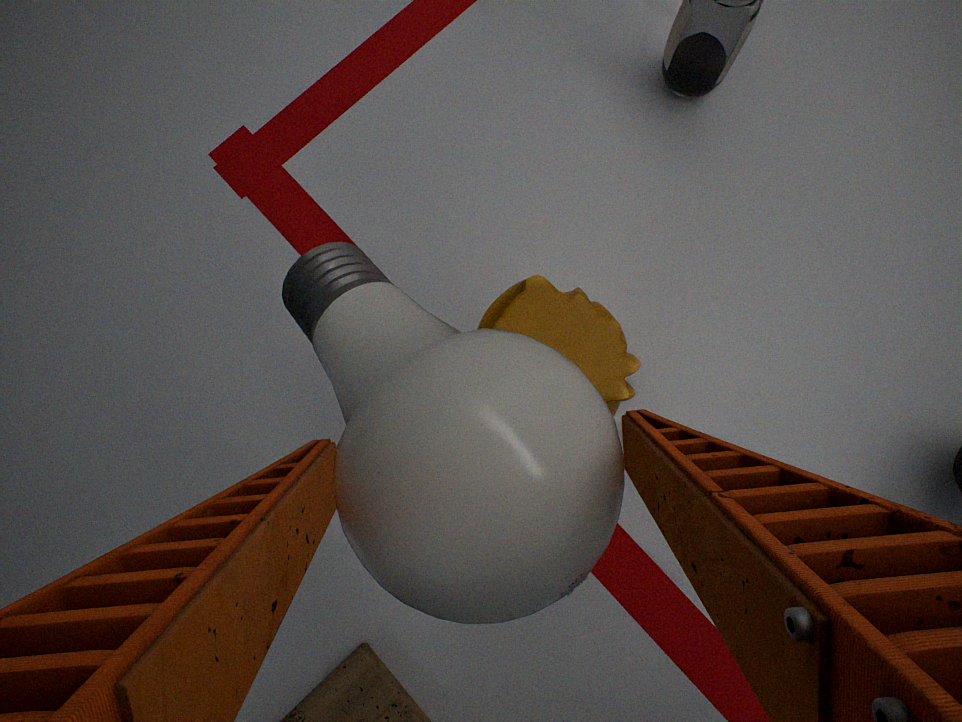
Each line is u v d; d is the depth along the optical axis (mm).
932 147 354
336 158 365
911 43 365
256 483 104
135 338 350
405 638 317
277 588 89
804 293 341
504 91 369
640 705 308
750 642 69
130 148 371
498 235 354
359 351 132
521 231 353
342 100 371
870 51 365
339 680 303
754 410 331
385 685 302
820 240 346
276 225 359
